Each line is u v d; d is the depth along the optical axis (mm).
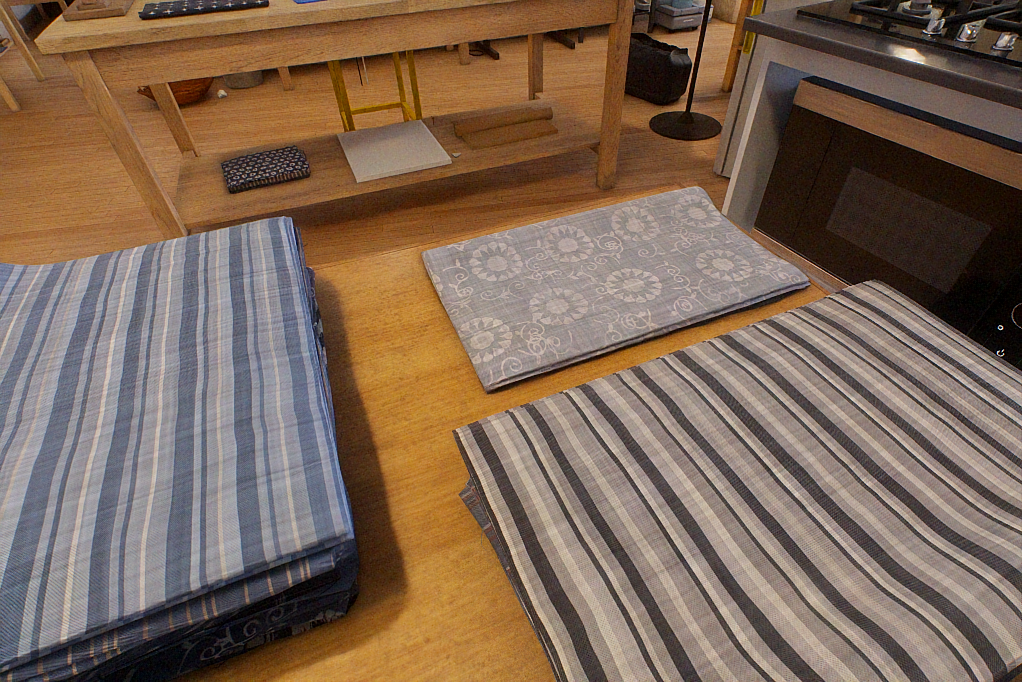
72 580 243
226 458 289
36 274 425
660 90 3008
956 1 852
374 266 577
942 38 718
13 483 280
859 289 429
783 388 349
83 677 243
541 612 256
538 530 284
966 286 813
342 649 302
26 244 2117
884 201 878
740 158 1047
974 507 284
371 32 1624
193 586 243
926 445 314
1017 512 279
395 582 329
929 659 223
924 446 314
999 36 675
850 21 793
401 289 546
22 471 286
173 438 300
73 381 334
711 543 273
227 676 293
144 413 314
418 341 488
